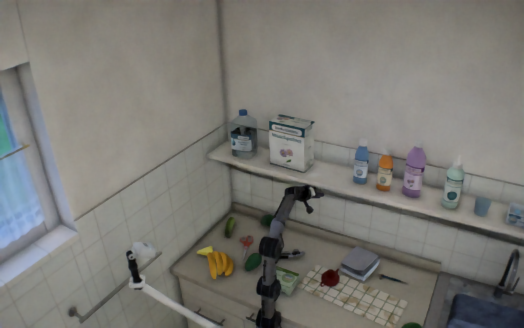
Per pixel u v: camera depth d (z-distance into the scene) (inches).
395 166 77.79
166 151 78.85
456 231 76.57
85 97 59.75
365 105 76.04
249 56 84.39
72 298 64.48
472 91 64.83
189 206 88.69
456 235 76.91
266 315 65.82
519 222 62.27
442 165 73.00
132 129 69.79
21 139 55.78
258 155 88.46
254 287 80.99
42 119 54.49
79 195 62.54
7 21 46.40
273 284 63.35
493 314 73.85
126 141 69.14
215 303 86.22
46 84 53.45
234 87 89.71
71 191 61.01
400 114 73.22
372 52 71.03
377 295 77.28
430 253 81.65
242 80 87.85
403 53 68.27
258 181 97.44
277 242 61.20
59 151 57.67
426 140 72.67
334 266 85.38
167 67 74.01
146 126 72.64
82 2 55.30
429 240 80.54
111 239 70.13
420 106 70.65
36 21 49.87
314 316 73.76
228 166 99.25
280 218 64.14
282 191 94.98
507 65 60.17
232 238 95.00
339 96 78.00
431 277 80.62
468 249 76.73
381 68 71.44
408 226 81.76
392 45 68.66
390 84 71.83
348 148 81.47
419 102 70.45
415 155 68.53
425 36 65.13
